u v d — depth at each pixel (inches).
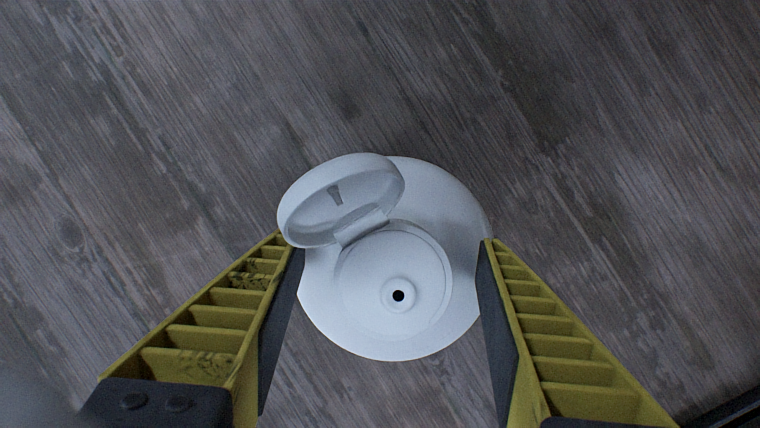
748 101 13.51
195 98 13.91
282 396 14.36
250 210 14.06
